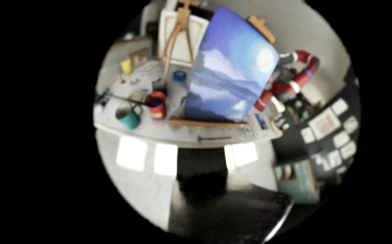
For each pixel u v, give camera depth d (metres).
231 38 0.140
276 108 4.262
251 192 0.189
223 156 0.544
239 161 1.041
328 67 0.562
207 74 0.189
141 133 0.167
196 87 0.201
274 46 2.389
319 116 0.793
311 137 0.882
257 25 0.111
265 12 0.665
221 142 0.353
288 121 1.599
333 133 0.462
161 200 0.233
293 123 1.460
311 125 0.934
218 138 0.351
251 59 0.200
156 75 0.353
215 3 0.845
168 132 0.245
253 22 0.103
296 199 0.409
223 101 0.271
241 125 0.390
